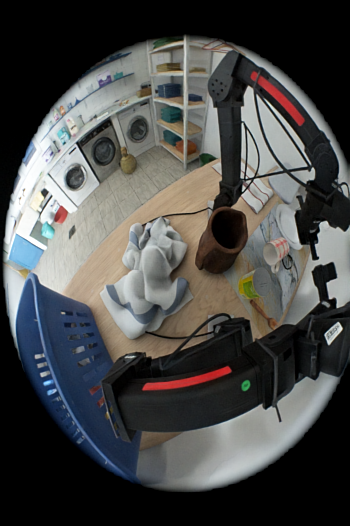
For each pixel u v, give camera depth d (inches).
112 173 68.44
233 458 3.84
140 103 44.19
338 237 9.13
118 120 45.49
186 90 28.35
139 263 14.18
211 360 7.55
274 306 14.69
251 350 4.99
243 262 16.39
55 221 55.44
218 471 3.09
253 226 18.08
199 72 22.46
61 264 51.76
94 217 59.46
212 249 9.70
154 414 3.40
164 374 6.50
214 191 19.74
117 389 3.87
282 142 25.16
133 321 13.21
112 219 58.59
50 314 6.32
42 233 48.75
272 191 19.75
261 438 4.09
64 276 49.91
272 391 3.33
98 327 13.86
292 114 2.88
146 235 15.58
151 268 12.31
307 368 2.78
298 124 3.01
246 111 28.28
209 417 3.26
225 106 6.19
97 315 14.29
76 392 4.81
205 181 20.36
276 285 15.49
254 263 16.36
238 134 7.89
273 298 15.00
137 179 66.13
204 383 4.10
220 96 5.36
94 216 59.66
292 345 3.54
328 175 2.87
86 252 53.69
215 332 12.60
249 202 19.05
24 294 4.99
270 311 14.53
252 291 12.05
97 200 62.96
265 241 17.34
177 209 18.59
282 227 17.88
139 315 12.11
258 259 16.53
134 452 4.61
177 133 50.22
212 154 59.24
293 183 23.31
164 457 6.77
